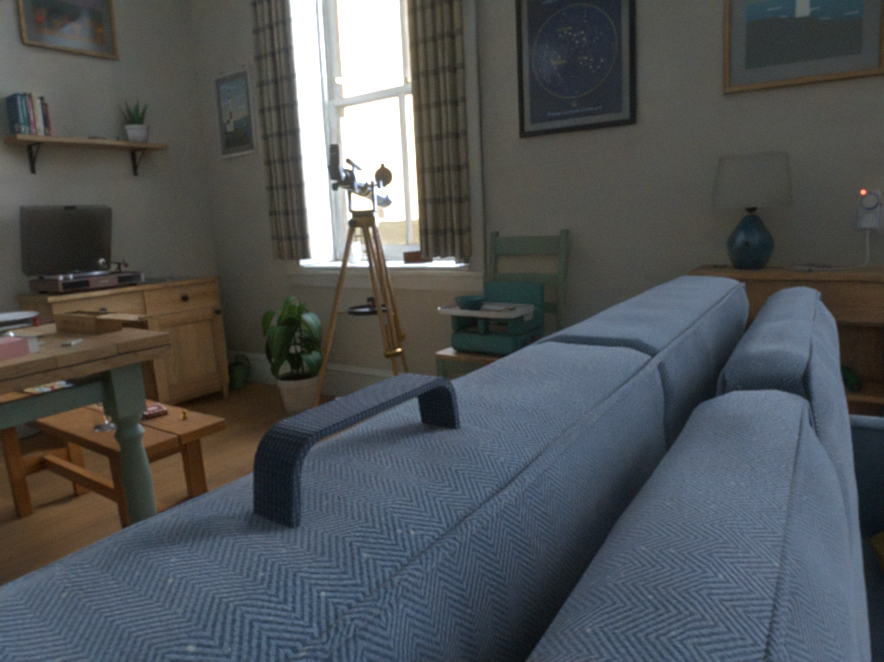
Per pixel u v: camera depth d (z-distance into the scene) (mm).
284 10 2972
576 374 421
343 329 3331
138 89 3336
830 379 522
